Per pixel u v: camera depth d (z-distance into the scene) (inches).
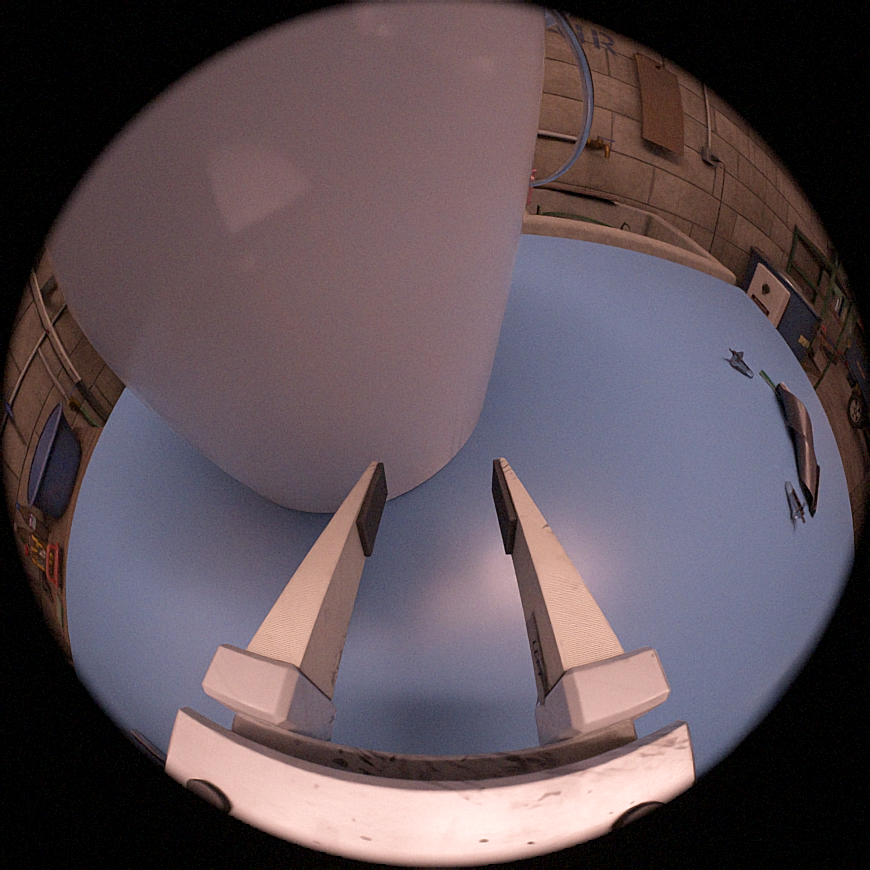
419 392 4.23
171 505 6.68
